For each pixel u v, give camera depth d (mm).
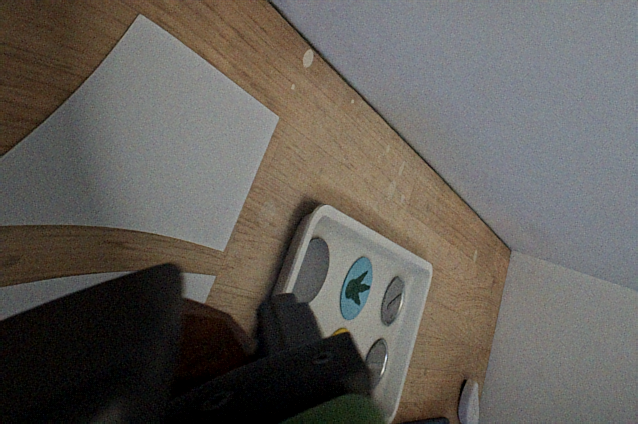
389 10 369
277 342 115
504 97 437
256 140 418
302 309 130
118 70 311
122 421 53
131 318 63
